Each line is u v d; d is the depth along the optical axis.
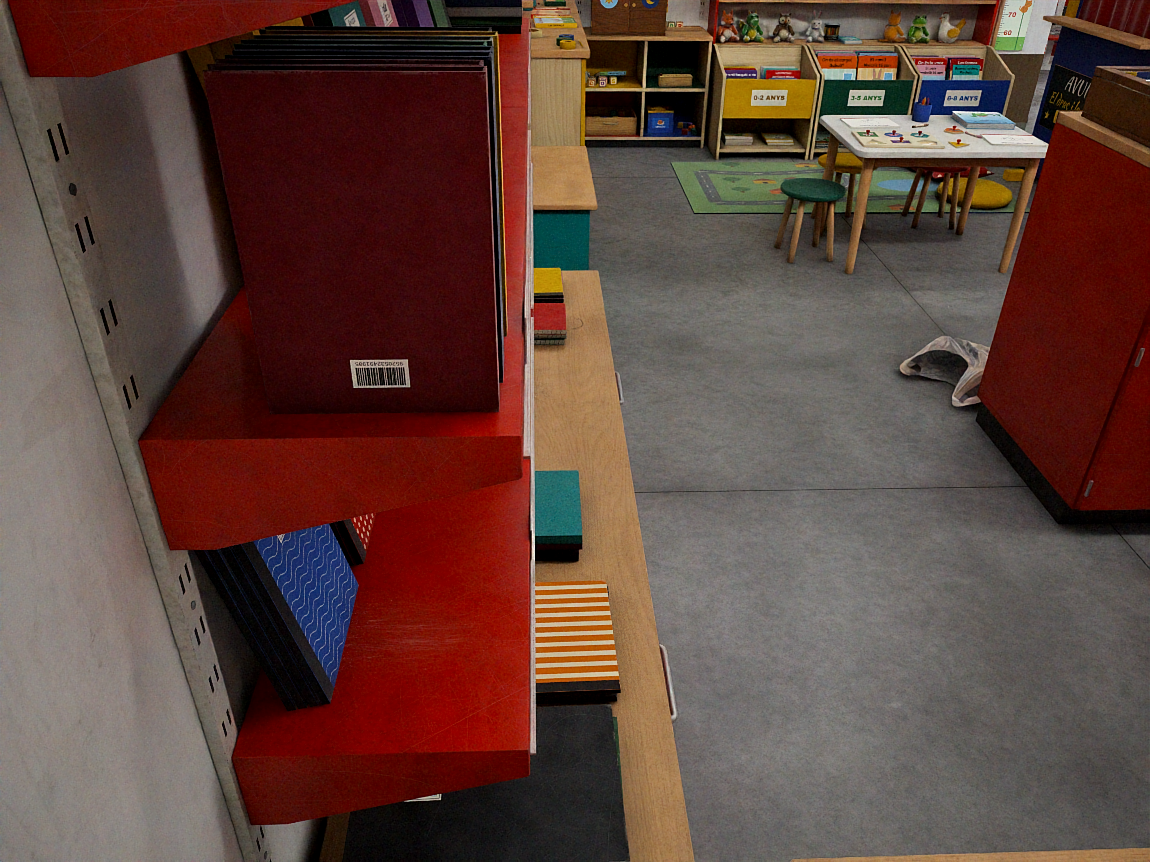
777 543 2.275
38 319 0.472
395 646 0.821
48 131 0.462
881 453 2.629
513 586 0.891
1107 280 2.121
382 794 0.750
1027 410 2.475
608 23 5.060
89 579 0.522
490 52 0.519
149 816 0.598
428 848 0.944
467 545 0.943
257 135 0.491
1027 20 5.444
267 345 0.558
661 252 3.967
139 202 0.594
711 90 5.303
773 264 3.863
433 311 0.550
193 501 0.584
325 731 0.740
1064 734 1.784
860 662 1.939
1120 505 2.252
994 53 5.223
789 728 1.788
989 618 2.057
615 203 4.530
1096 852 0.592
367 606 0.865
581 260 3.252
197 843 0.680
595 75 5.395
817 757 1.731
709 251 3.984
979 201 4.463
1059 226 2.313
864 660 1.944
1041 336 2.402
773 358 3.128
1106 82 2.163
